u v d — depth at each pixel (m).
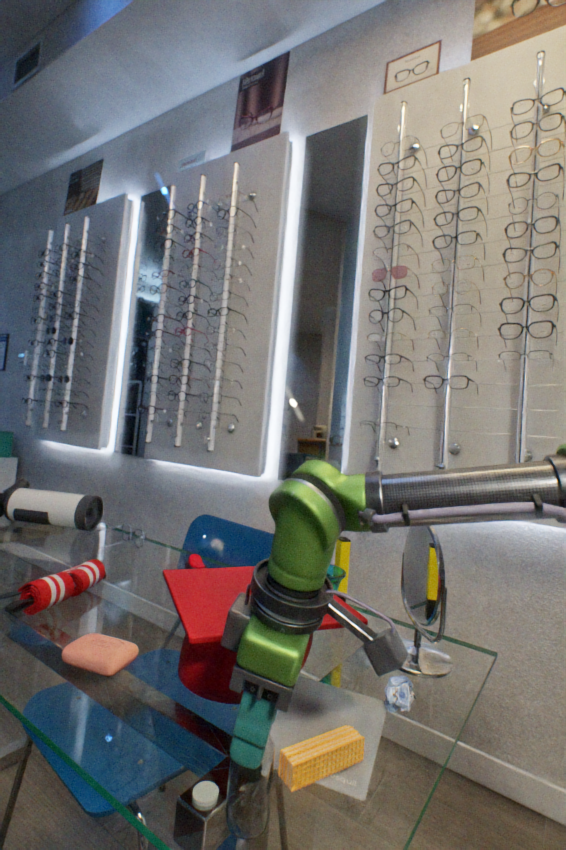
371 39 1.982
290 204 2.151
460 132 1.476
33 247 3.624
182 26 2.176
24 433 3.411
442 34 1.793
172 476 2.433
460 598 1.549
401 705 0.566
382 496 0.330
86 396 2.822
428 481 0.326
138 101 2.719
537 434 1.387
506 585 1.473
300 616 0.343
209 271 2.296
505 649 1.456
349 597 0.354
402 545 1.682
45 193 3.597
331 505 0.335
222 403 2.154
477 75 1.606
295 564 0.346
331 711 0.567
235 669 0.343
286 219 2.117
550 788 1.340
